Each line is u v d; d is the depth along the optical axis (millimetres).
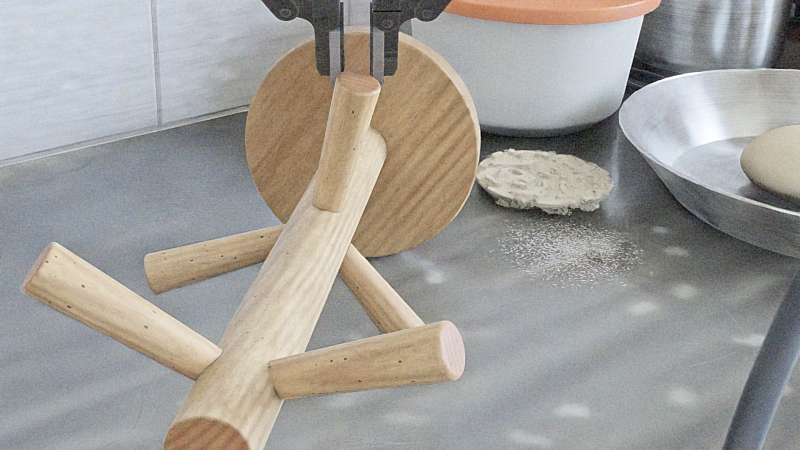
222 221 801
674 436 588
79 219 796
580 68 930
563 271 750
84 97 907
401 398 611
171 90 957
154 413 591
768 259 777
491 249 776
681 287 736
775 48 1147
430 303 705
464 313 696
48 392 605
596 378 635
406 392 616
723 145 959
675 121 947
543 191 819
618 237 800
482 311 699
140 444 567
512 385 626
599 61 936
